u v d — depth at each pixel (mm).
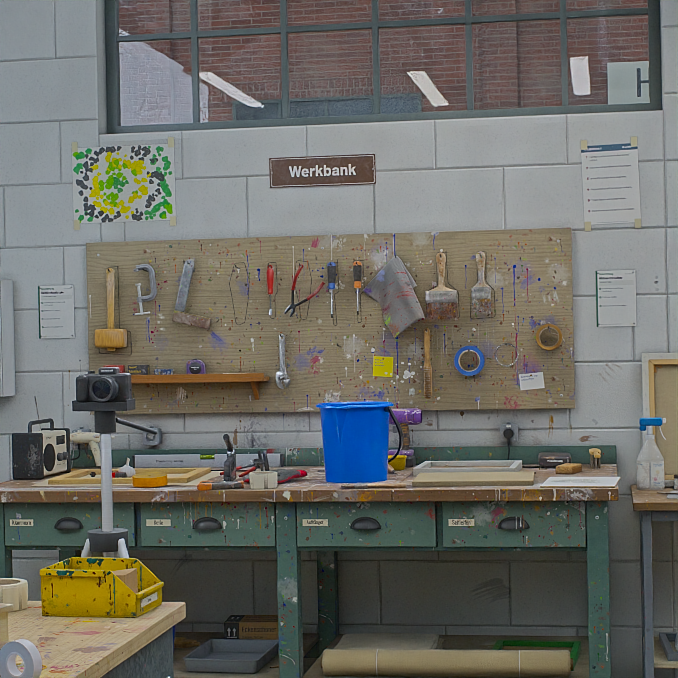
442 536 5218
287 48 6272
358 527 5221
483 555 6027
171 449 6198
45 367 6310
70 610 2988
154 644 2939
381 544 5234
